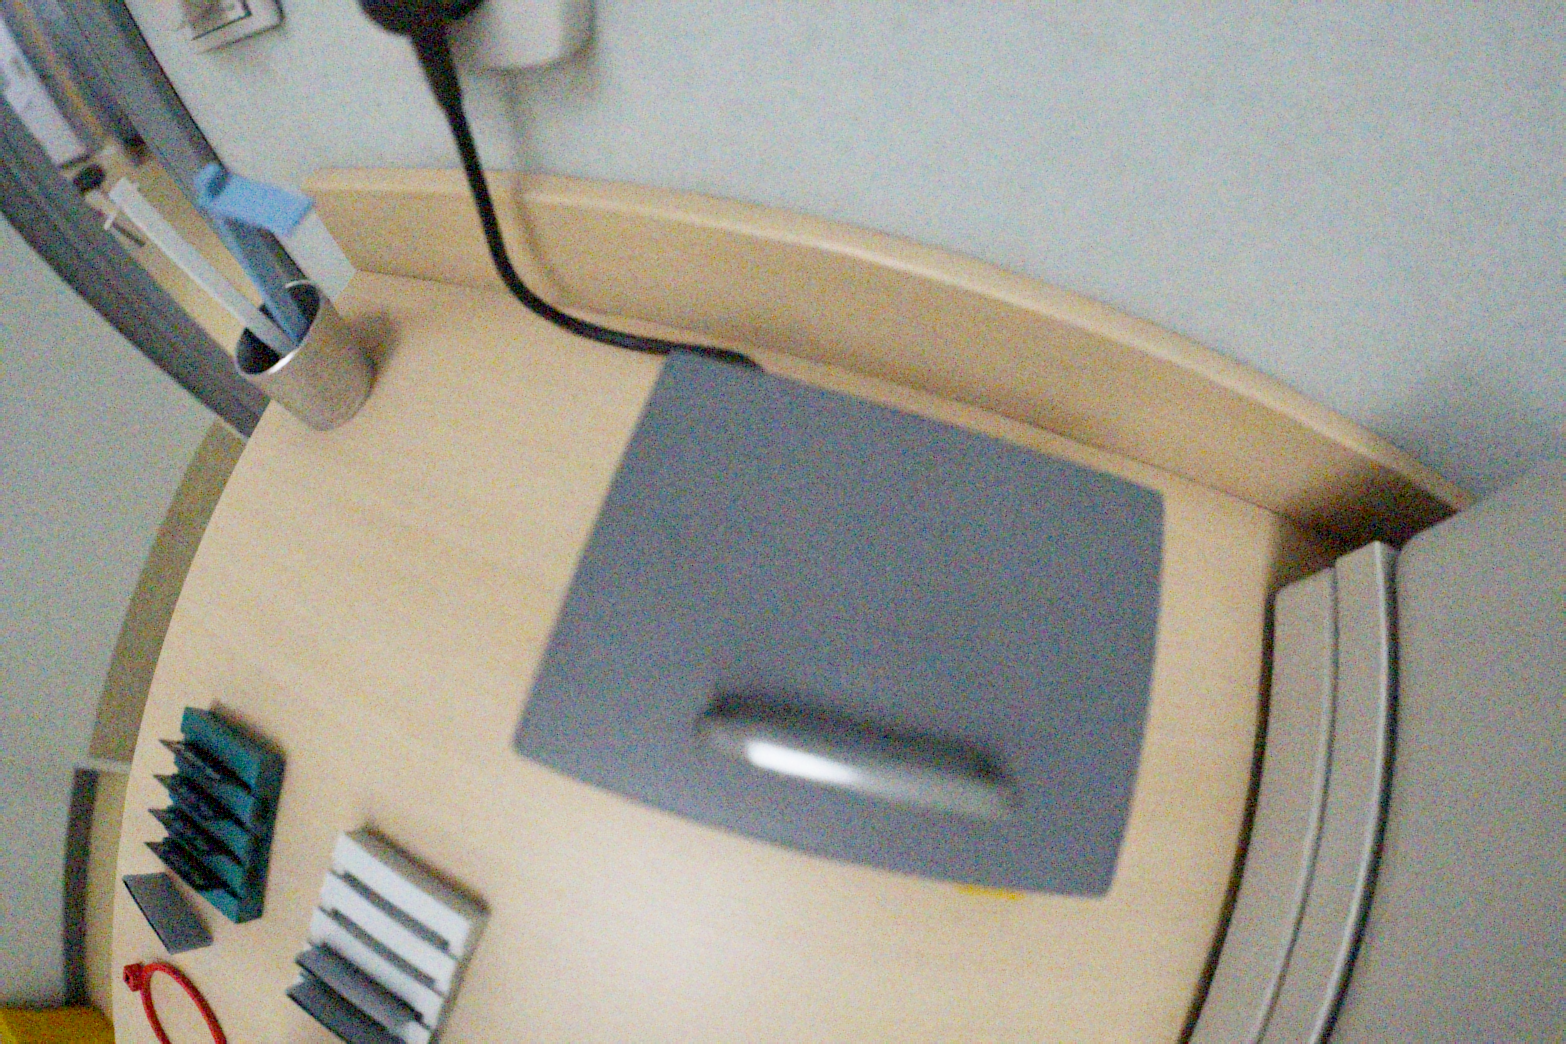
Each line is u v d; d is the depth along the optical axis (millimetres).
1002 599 154
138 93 149
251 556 212
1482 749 75
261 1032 121
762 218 196
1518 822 51
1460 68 51
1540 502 73
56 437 545
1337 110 87
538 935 162
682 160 190
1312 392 177
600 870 174
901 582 156
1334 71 79
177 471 872
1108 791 133
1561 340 78
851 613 152
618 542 158
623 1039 147
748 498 164
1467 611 97
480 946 158
